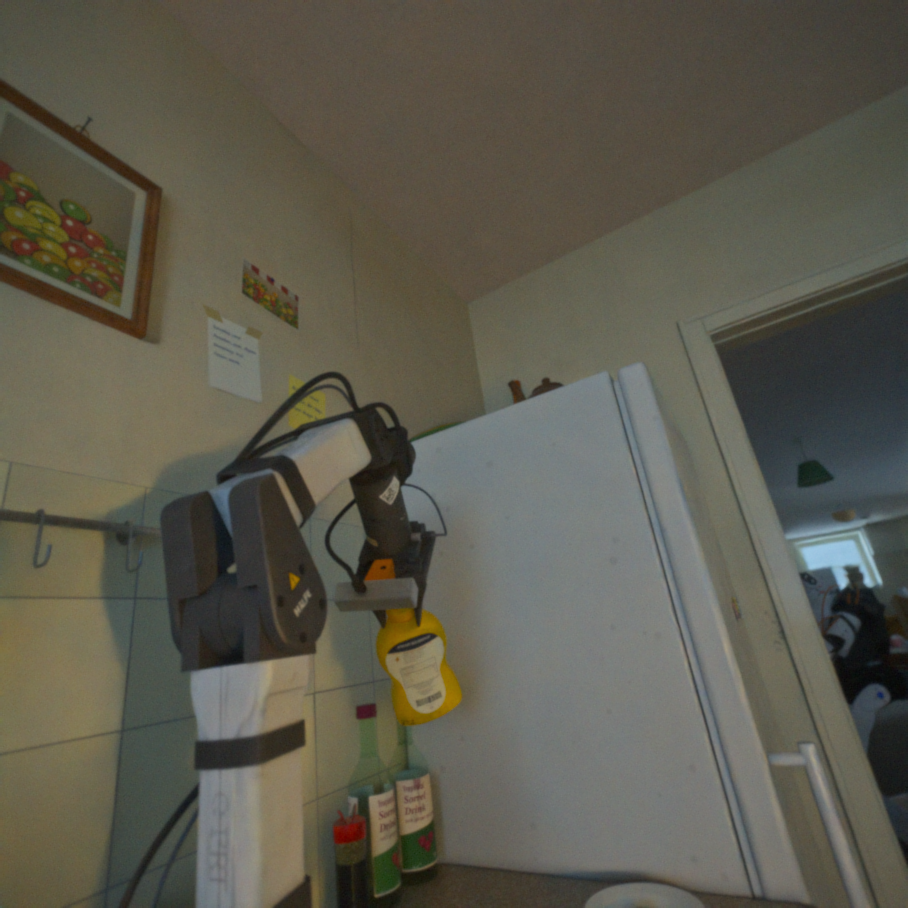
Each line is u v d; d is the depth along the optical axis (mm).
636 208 1650
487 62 1179
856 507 7940
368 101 1229
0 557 534
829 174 1411
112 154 785
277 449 920
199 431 792
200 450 784
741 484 1327
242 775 308
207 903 292
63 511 596
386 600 547
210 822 305
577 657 832
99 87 822
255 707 319
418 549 627
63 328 663
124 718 587
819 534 10619
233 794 305
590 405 928
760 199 1495
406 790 834
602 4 1097
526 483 959
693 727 724
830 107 1393
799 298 1368
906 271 1300
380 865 741
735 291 1469
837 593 2372
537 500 939
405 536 620
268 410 930
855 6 1161
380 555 621
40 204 680
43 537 571
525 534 935
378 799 771
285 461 407
